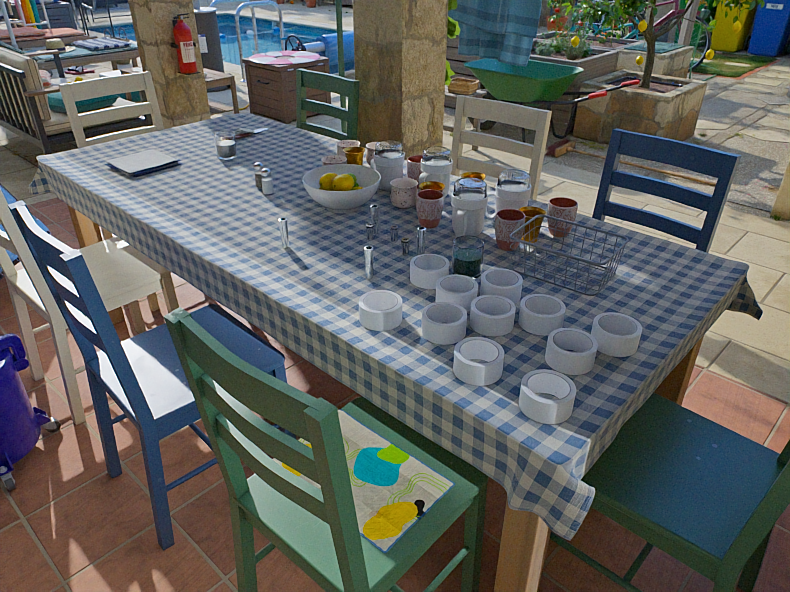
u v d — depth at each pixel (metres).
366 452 1.450
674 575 1.678
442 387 1.193
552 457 1.035
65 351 2.050
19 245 1.823
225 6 13.811
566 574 1.681
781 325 2.737
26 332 2.298
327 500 0.965
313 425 0.857
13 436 1.925
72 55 6.603
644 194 4.082
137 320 2.645
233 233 1.806
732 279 1.555
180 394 1.634
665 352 1.287
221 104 6.150
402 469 1.404
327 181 1.900
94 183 2.152
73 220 2.484
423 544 1.252
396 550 1.225
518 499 1.085
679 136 4.967
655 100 4.615
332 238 1.778
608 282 1.558
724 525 1.277
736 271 1.593
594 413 1.129
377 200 2.026
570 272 1.604
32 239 1.398
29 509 1.867
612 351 1.282
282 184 2.152
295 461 0.986
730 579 1.205
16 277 2.179
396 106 2.686
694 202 1.933
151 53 4.006
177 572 1.684
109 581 1.661
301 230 1.825
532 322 1.348
